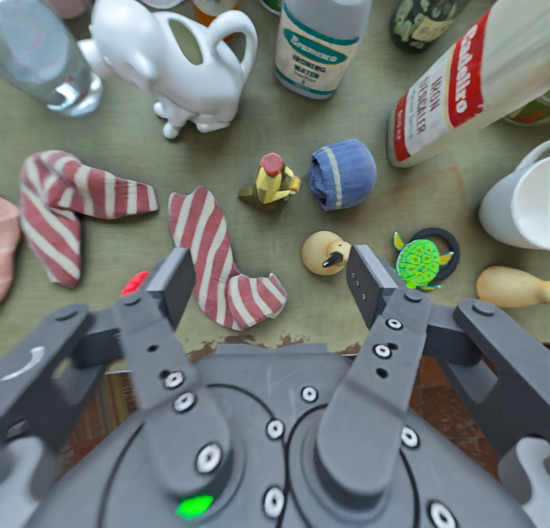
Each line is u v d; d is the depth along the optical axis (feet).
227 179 1.118
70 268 1.033
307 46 0.875
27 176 0.966
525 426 0.195
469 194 1.208
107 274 1.094
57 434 0.223
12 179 1.052
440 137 0.879
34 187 0.977
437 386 4.433
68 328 0.246
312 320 1.173
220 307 1.122
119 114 1.073
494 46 0.677
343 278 1.177
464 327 0.253
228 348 0.229
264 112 1.119
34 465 0.174
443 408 4.448
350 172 0.959
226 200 1.121
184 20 0.778
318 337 1.178
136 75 0.692
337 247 0.891
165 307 0.316
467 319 0.249
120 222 1.090
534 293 1.042
